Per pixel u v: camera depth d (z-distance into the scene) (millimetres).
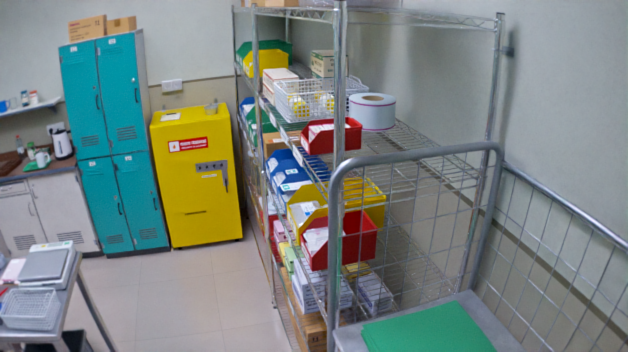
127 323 2296
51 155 2708
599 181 677
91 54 2248
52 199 2562
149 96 2922
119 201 2735
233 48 2935
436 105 1283
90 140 2481
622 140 603
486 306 1119
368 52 1737
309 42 2607
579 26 655
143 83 2634
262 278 2822
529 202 875
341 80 789
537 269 891
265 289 2710
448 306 1030
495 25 857
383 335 946
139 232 2885
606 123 639
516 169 907
